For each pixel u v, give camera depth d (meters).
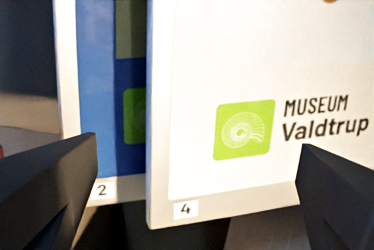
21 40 0.723
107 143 0.413
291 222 0.635
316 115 0.412
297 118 0.407
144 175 0.438
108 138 0.411
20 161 0.078
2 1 0.701
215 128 0.387
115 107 0.401
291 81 0.389
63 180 0.084
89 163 0.099
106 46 0.376
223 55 0.361
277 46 0.371
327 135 0.426
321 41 0.381
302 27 0.371
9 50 0.735
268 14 0.357
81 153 0.093
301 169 0.101
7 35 0.724
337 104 0.414
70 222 0.091
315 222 0.091
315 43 0.381
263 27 0.361
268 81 0.383
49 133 0.781
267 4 0.353
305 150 0.098
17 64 0.743
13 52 0.735
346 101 0.416
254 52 0.368
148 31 0.343
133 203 0.812
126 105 0.403
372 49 0.401
